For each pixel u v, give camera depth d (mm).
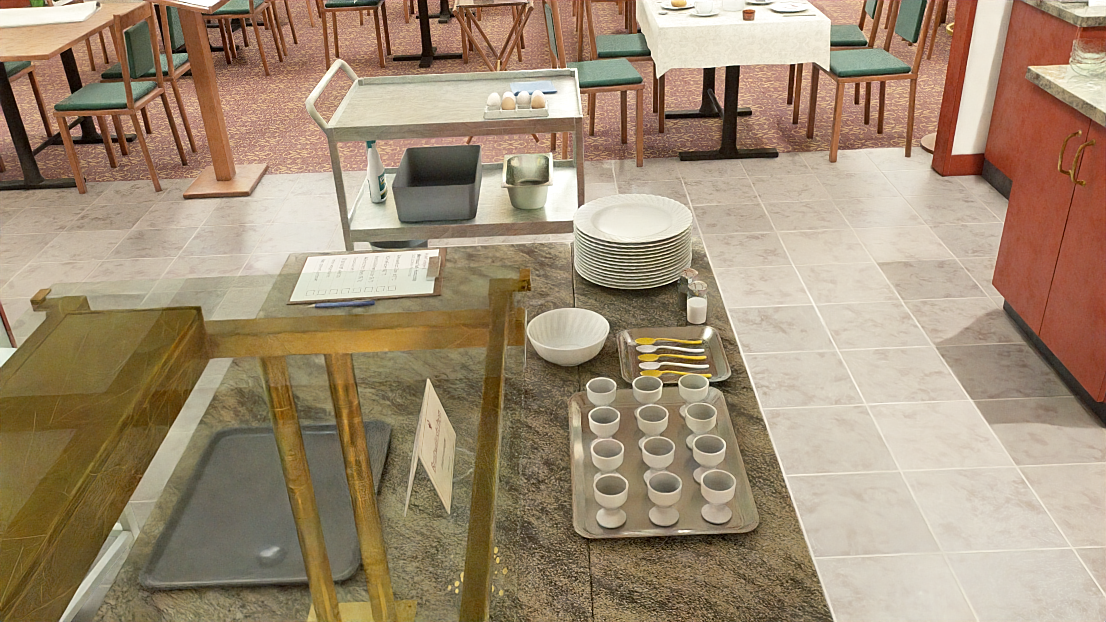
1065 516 2537
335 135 2943
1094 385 2818
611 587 1238
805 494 2656
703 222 4299
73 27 4978
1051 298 3047
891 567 2400
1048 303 3067
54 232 4500
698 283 1790
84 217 4648
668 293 1936
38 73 7187
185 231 4447
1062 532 2485
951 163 4629
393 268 2079
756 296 3672
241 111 6106
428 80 3427
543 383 1665
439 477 646
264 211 4622
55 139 5240
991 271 3774
